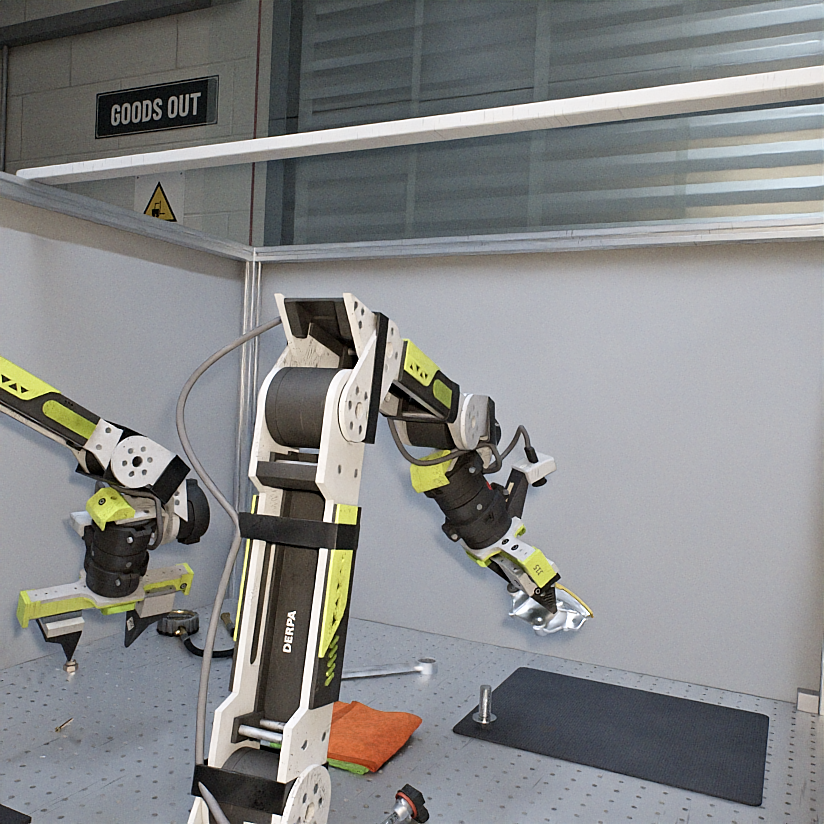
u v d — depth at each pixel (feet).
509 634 4.609
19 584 3.963
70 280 4.140
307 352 1.933
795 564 3.936
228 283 5.246
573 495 4.440
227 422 5.309
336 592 1.722
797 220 3.844
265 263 5.377
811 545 3.905
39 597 2.701
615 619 4.335
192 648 4.219
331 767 3.045
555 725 3.513
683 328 4.175
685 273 4.171
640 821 2.753
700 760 3.230
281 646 1.823
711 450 4.113
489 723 3.414
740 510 4.050
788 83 2.314
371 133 2.943
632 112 2.569
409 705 3.690
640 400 4.275
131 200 8.264
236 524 1.786
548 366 4.505
